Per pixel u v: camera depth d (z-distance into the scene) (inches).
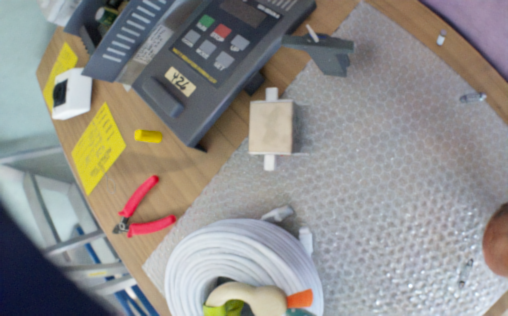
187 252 11.51
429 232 9.62
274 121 11.11
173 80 12.59
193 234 11.65
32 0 19.37
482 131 8.73
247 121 12.99
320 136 11.62
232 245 10.63
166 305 14.90
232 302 10.58
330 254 11.30
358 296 10.69
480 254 8.53
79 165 18.29
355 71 11.02
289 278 9.66
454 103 9.27
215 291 10.05
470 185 8.94
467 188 9.00
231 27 12.06
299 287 9.43
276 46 11.57
